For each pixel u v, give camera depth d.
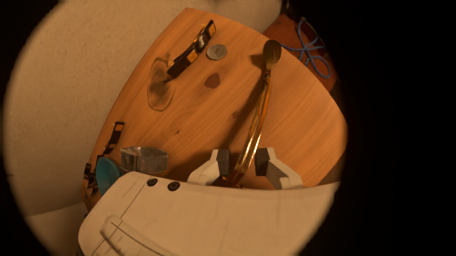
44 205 0.324
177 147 0.143
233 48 0.104
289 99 0.077
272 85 0.086
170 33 0.151
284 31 0.246
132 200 0.063
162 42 0.159
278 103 0.084
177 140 0.143
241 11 0.198
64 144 0.225
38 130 0.146
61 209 0.490
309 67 0.217
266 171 0.066
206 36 0.108
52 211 0.427
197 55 0.123
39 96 0.114
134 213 0.054
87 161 0.346
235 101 0.107
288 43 0.250
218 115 0.117
